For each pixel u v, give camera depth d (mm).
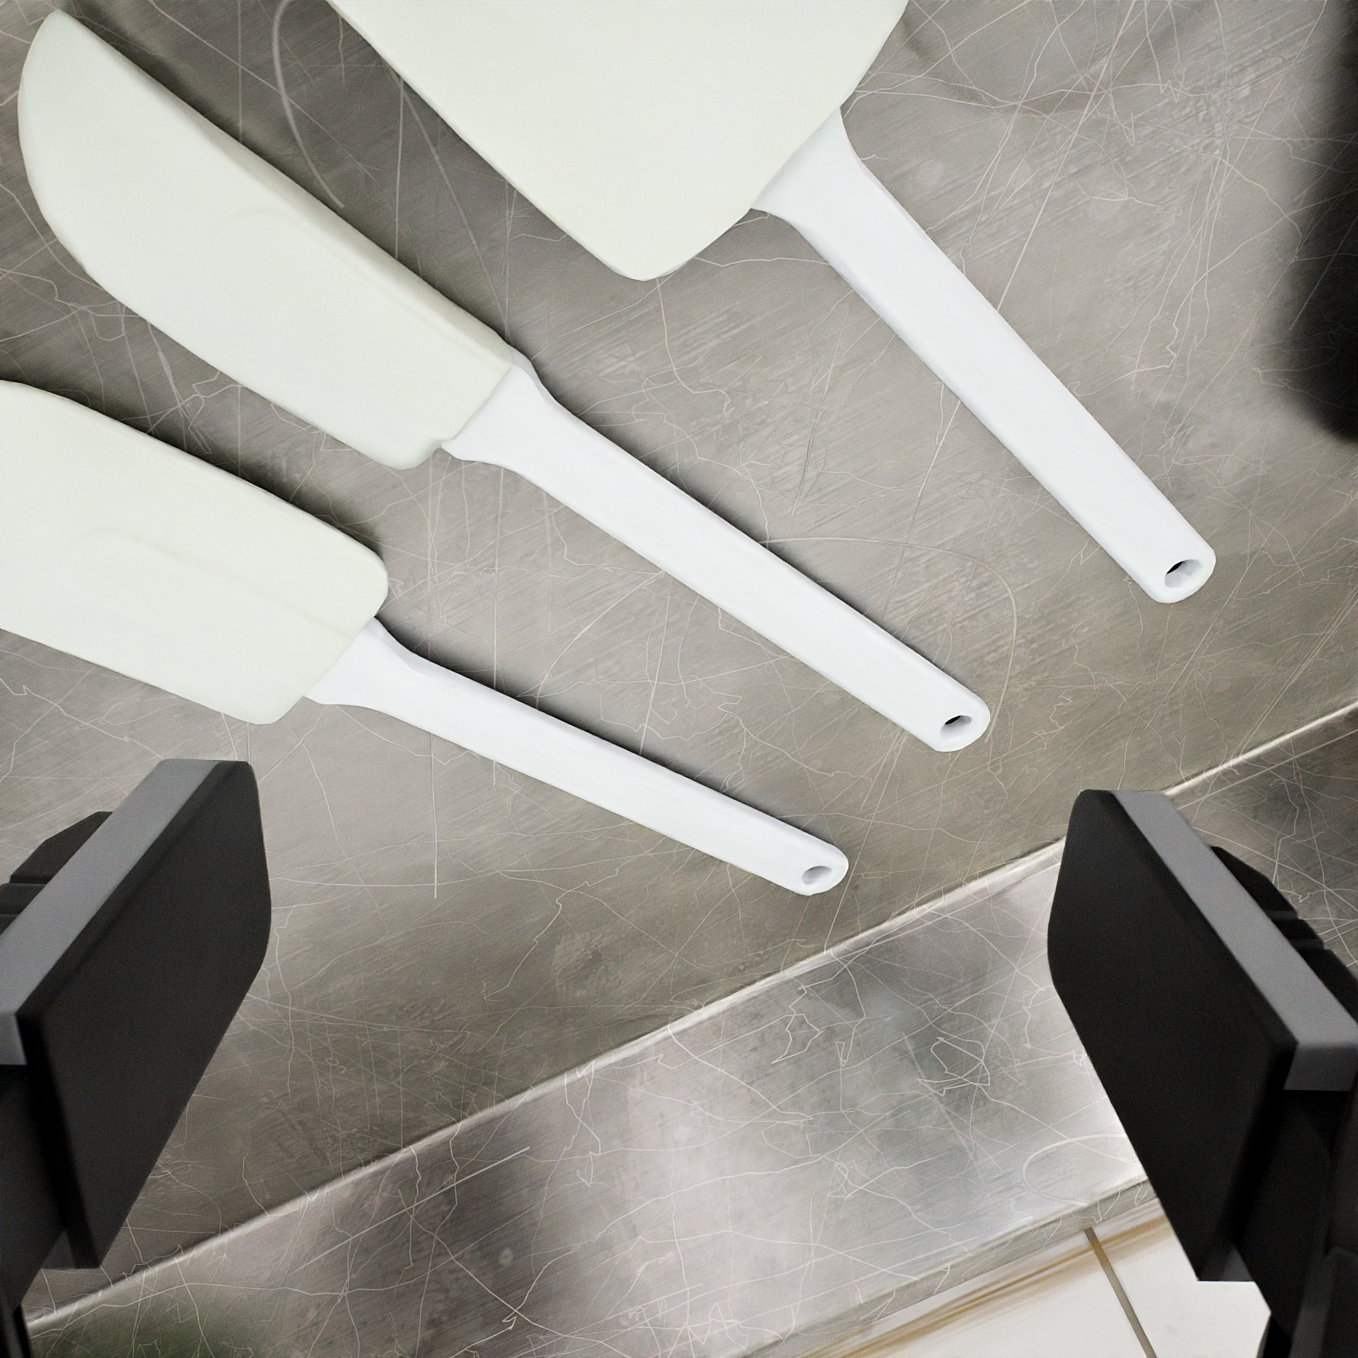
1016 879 356
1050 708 308
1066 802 344
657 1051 365
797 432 222
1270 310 234
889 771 308
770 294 200
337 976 302
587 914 315
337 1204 374
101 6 146
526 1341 324
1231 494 270
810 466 229
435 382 180
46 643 202
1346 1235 57
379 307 169
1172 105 197
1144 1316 308
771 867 311
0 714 216
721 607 238
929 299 200
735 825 292
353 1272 357
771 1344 301
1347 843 325
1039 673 296
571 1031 356
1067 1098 311
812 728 286
